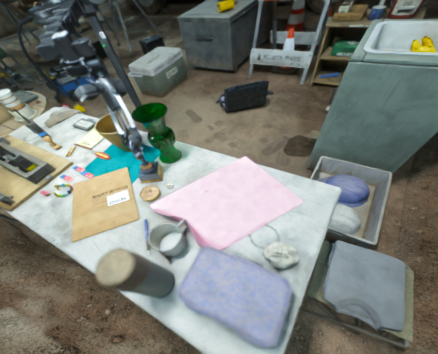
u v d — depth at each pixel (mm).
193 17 2305
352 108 1090
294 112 2082
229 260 518
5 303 1036
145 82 2508
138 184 829
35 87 3273
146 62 2414
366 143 1213
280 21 3618
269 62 2362
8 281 1190
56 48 555
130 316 1122
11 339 859
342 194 1269
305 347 1008
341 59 1984
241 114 2176
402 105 977
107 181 854
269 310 446
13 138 1122
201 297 477
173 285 574
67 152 997
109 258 392
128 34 4302
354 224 1135
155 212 738
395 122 1050
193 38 2501
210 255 532
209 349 491
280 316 439
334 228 1157
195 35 2459
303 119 2001
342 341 1005
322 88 2268
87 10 917
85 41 563
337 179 1295
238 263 511
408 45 1086
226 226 670
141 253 653
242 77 2638
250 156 1798
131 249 666
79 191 842
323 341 1013
